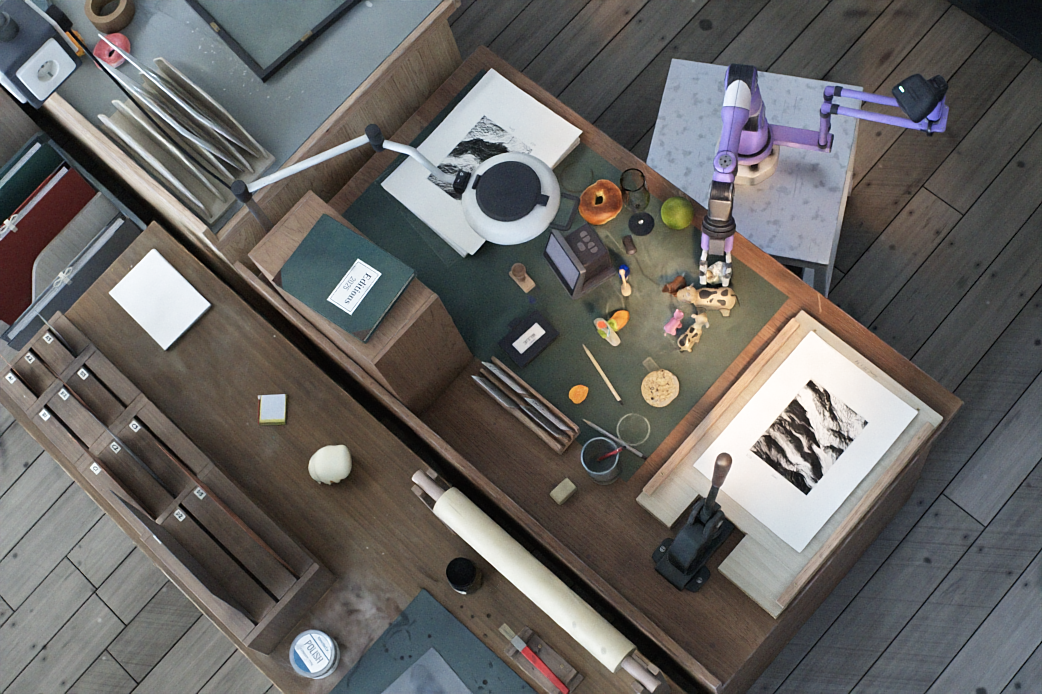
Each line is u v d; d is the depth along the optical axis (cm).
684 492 286.6
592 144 317.5
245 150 311.6
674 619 281.9
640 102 403.8
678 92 337.0
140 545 302.6
